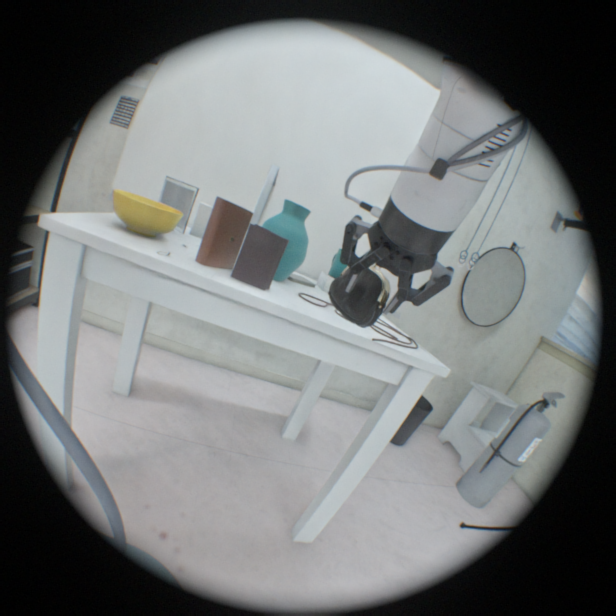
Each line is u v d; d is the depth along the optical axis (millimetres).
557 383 1625
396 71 1009
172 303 467
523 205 1449
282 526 807
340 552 790
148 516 653
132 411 966
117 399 981
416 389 611
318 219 1197
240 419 1205
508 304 1642
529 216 1481
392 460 1386
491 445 1278
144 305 904
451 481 1400
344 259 334
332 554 774
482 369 1850
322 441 1306
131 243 419
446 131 173
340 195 1174
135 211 453
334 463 1193
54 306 423
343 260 335
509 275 1565
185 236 696
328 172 1132
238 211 491
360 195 1186
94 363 1088
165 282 453
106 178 1098
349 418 1610
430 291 297
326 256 1262
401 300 327
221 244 497
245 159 1065
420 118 1097
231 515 773
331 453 1250
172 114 957
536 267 1620
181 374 1311
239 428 1150
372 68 995
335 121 1060
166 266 411
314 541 797
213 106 972
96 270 426
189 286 462
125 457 784
